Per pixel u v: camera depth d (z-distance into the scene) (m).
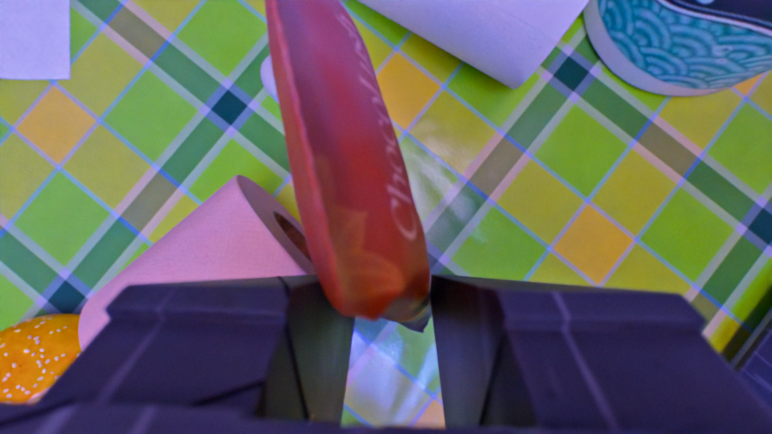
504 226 0.265
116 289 0.171
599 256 0.264
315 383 0.066
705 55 0.215
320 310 0.070
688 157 0.268
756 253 0.265
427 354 0.260
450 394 0.090
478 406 0.060
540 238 0.265
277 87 0.070
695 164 0.268
